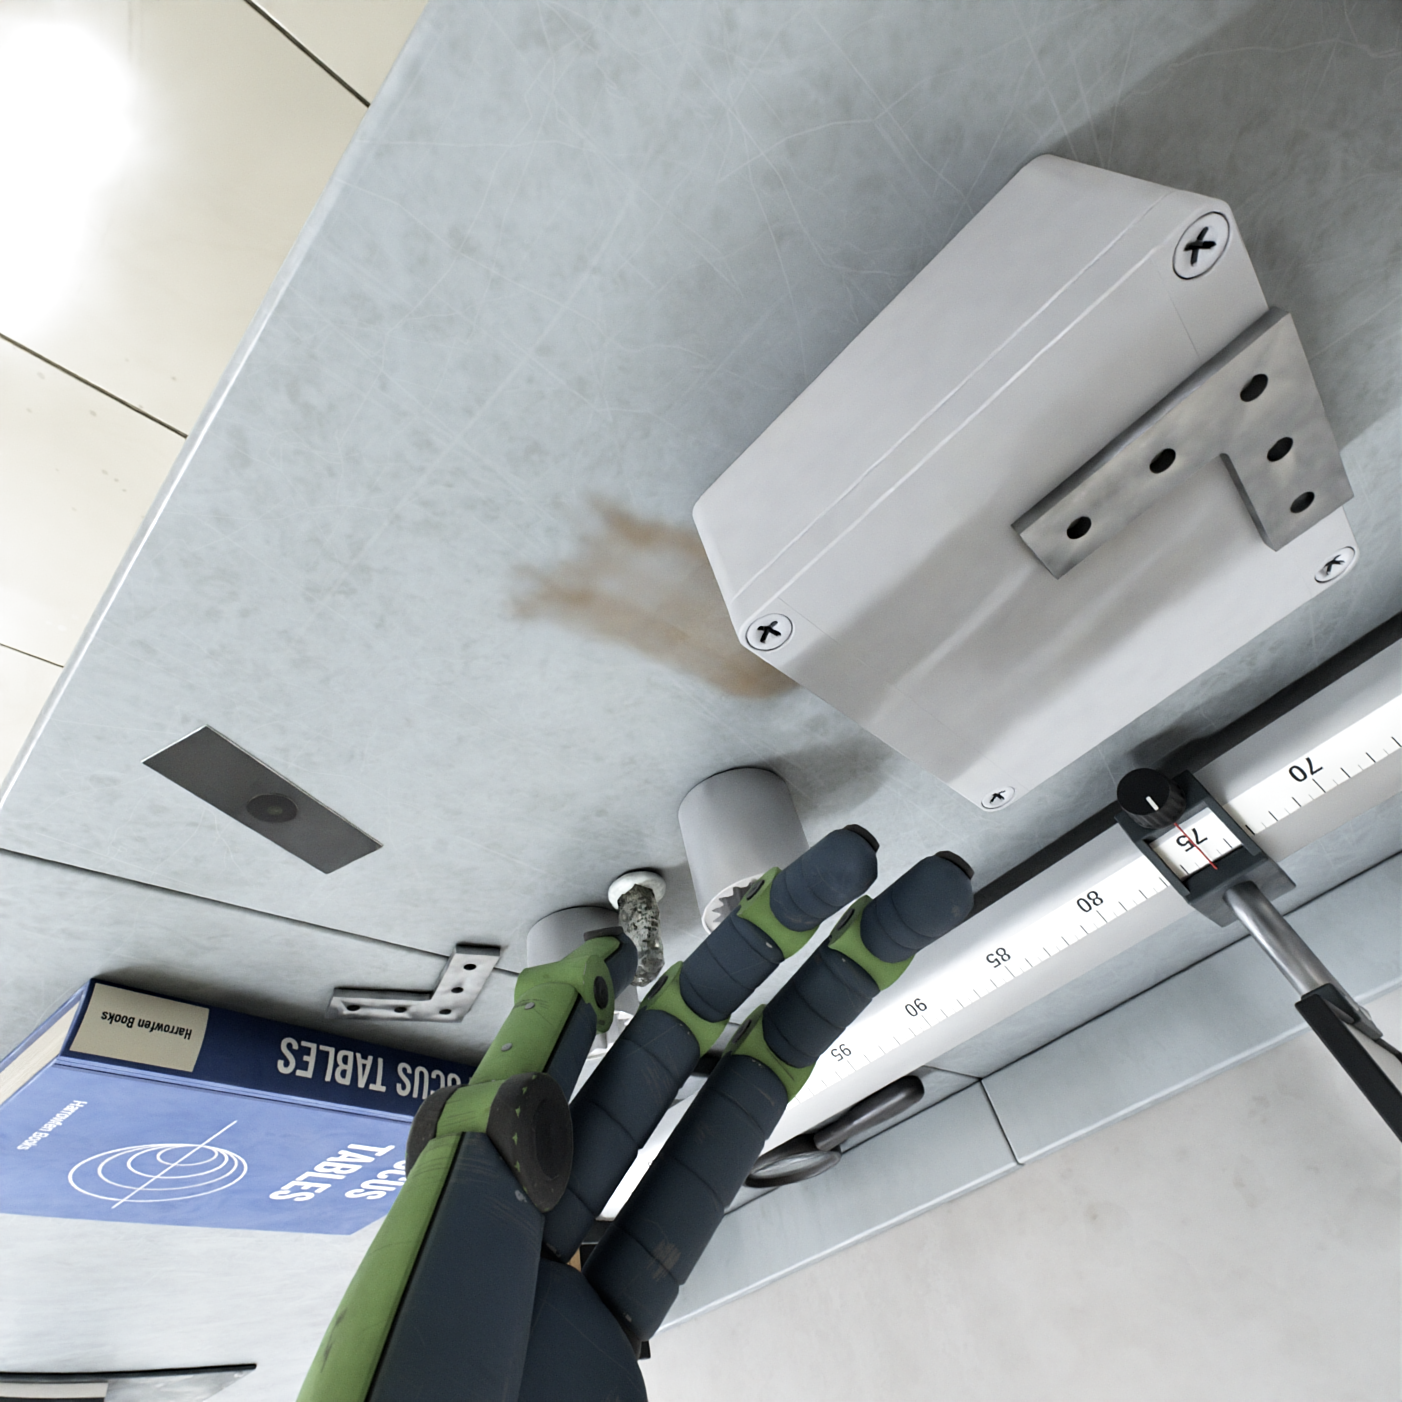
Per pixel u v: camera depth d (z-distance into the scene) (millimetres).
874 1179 611
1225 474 168
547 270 165
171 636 203
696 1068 437
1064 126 166
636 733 263
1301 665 317
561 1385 115
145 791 236
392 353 169
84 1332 568
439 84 141
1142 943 477
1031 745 219
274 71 757
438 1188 114
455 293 164
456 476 191
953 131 163
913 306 176
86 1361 620
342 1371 94
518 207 156
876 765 302
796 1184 658
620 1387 122
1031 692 203
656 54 144
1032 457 155
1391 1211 423
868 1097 555
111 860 252
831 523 162
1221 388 148
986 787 228
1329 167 184
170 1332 607
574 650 234
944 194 171
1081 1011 535
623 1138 149
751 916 165
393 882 289
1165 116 169
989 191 172
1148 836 323
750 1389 638
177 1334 614
